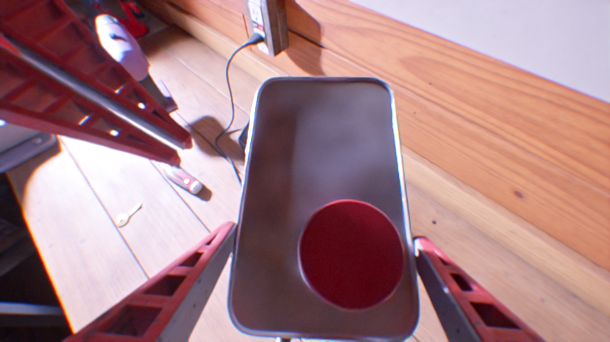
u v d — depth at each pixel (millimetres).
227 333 394
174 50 818
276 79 124
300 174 104
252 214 98
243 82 720
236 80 726
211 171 559
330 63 500
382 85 121
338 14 414
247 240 94
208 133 619
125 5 853
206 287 71
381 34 382
